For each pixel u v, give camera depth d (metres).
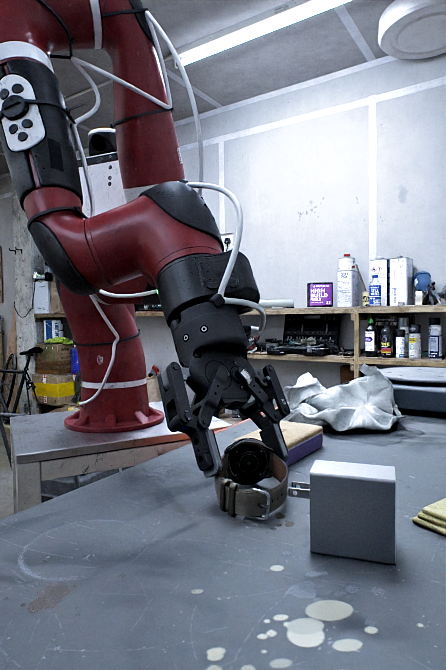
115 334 0.896
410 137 2.937
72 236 0.527
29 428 0.945
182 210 0.509
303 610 0.266
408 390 0.752
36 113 0.567
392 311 2.731
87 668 0.224
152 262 0.510
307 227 3.341
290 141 3.383
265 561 0.319
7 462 3.409
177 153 0.756
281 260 3.466
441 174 2.850
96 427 0.903
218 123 3.713
